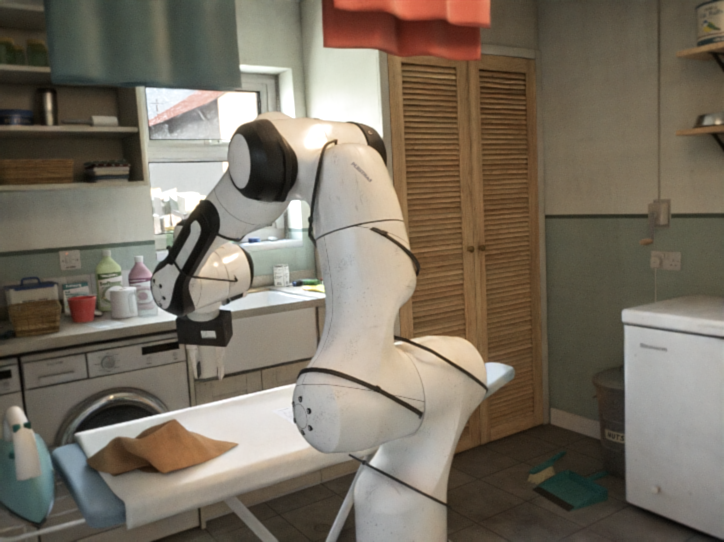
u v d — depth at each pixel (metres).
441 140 3.237
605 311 3.431
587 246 3.481
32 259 2.879
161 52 1.388
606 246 3.385
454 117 3.283
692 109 2.942
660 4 3.013
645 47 3.095
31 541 2.420
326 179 0.769
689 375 2.455
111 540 2.584
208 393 2.758
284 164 0.798
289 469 1.216
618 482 3.014
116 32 1.342
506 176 3.498
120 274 2.959
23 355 2.382
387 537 0.748
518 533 2.614
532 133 3.581
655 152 3.109
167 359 2.657
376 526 0.752
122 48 1.342
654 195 3.136
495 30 3.408
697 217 2.975
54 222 2.919
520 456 3.365
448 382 0.759
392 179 3.076
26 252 2.864
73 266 2.966
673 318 2.480
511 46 3.479
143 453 1.177
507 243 3.542
